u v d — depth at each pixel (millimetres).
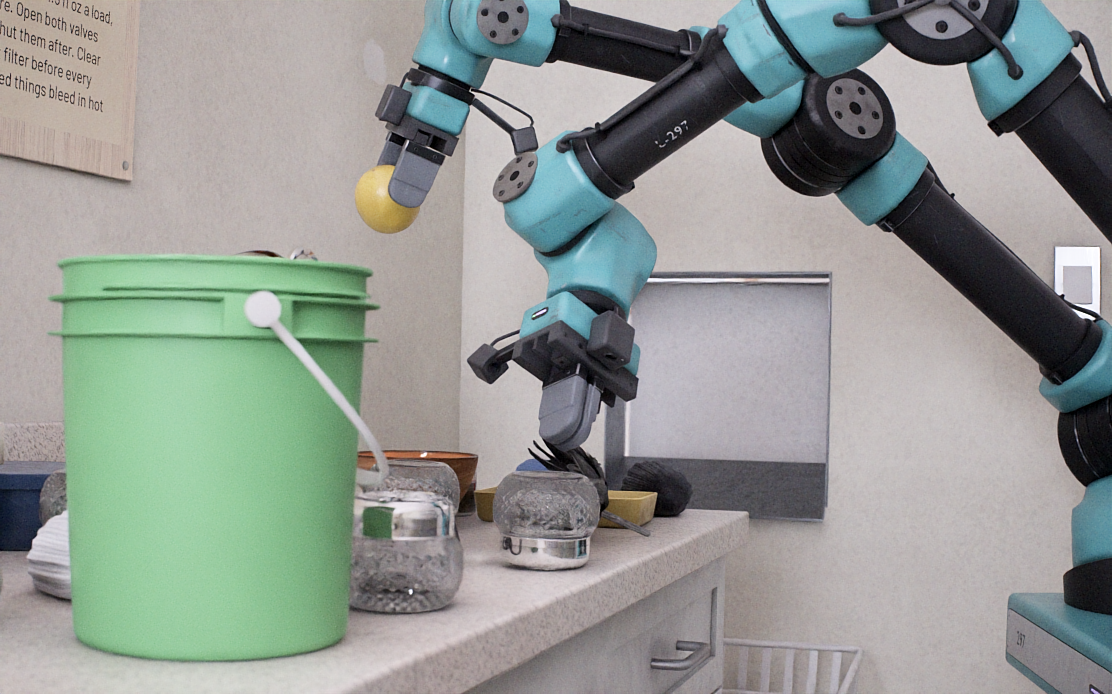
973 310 2123
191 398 695
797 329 2324
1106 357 1456
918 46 1041
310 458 726
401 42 2151
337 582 752
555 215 1180
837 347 2189
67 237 1412
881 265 2170
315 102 1901
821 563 2190
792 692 2199
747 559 2228
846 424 2182
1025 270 1476
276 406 710
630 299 1210
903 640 2146
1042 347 1482
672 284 2394
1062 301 1489
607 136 1162
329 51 1934
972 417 2120
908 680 2142
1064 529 2072
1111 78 2060
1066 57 1042
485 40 1329
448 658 778
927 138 2150
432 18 1393
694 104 1128
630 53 1379
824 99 1415
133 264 697
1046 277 2088
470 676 808
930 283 2145
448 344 2341
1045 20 1031
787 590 2206
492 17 1315
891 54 2170
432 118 1384
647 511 1403
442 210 2310
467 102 1415
